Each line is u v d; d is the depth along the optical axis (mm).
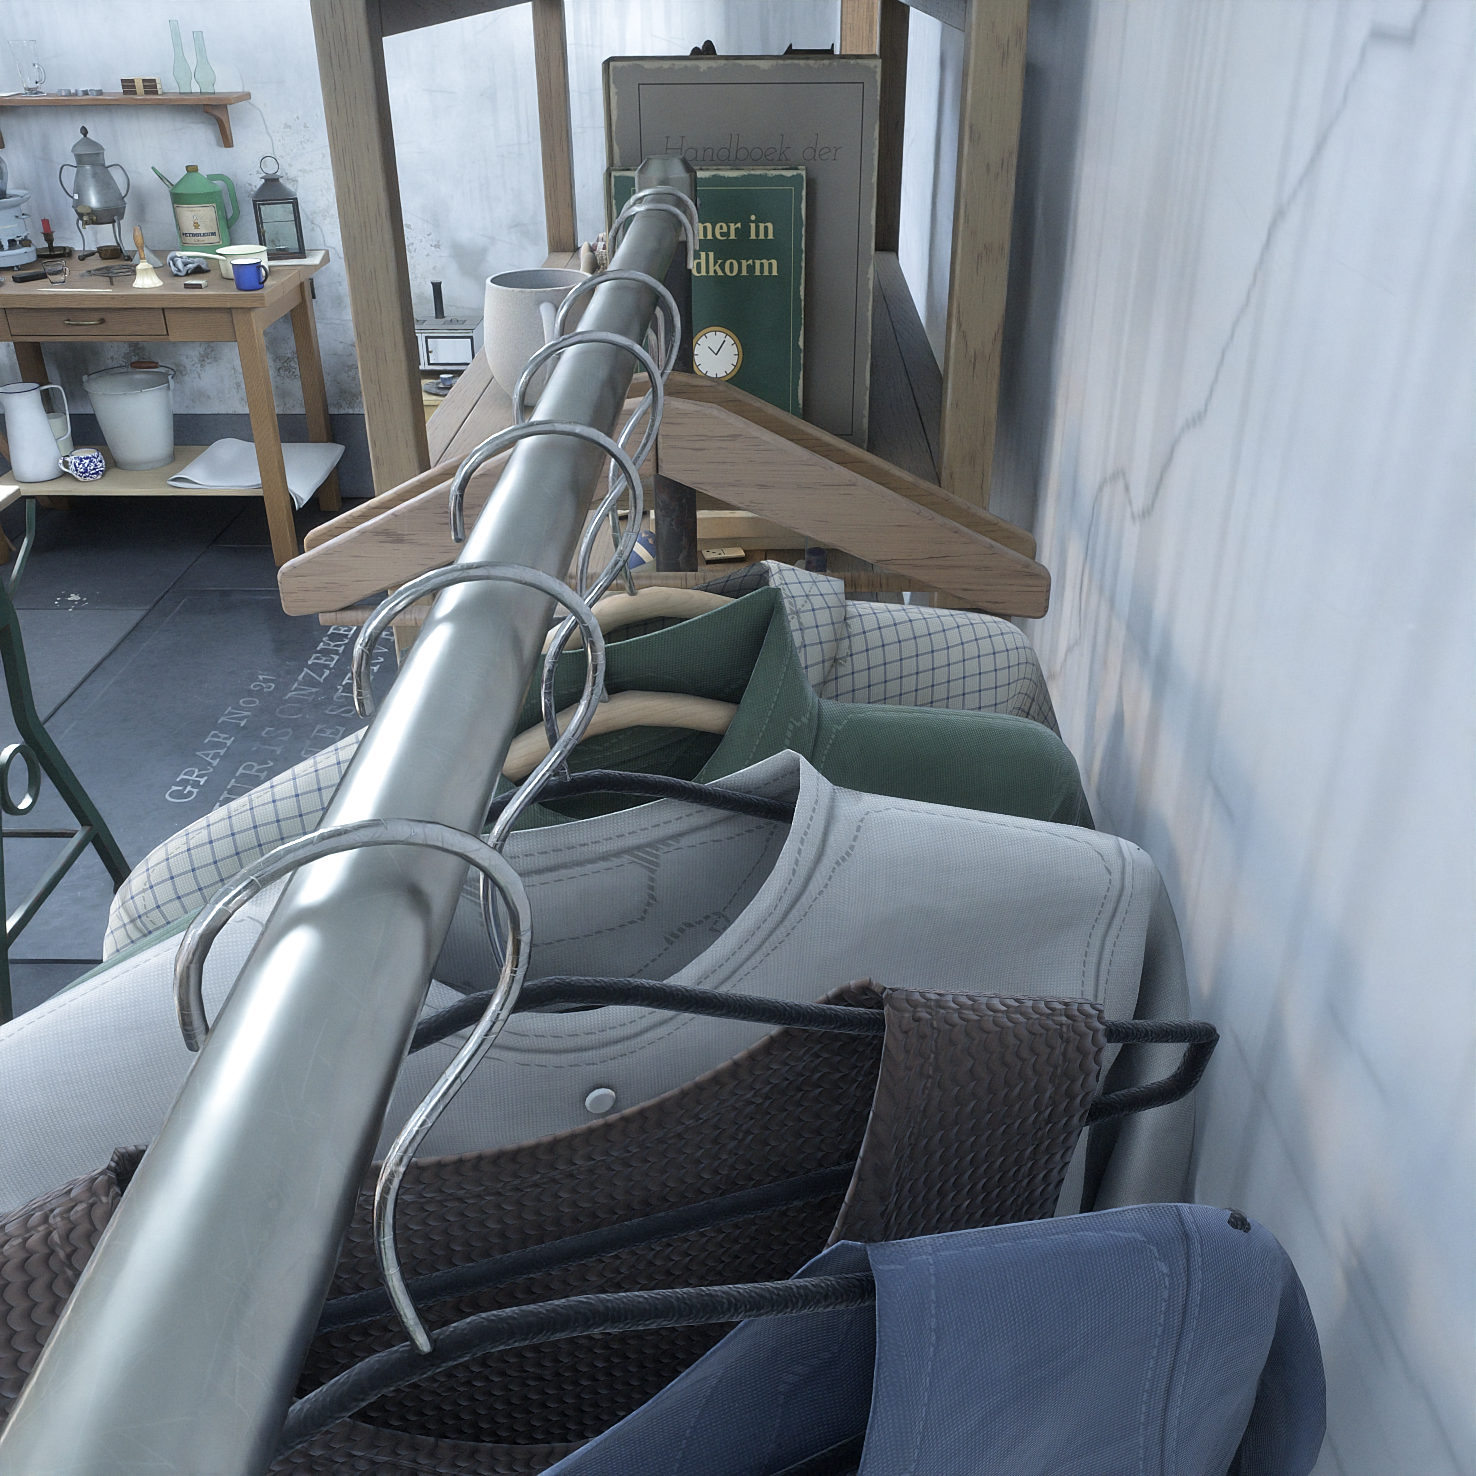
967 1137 392
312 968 185
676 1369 446
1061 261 879
